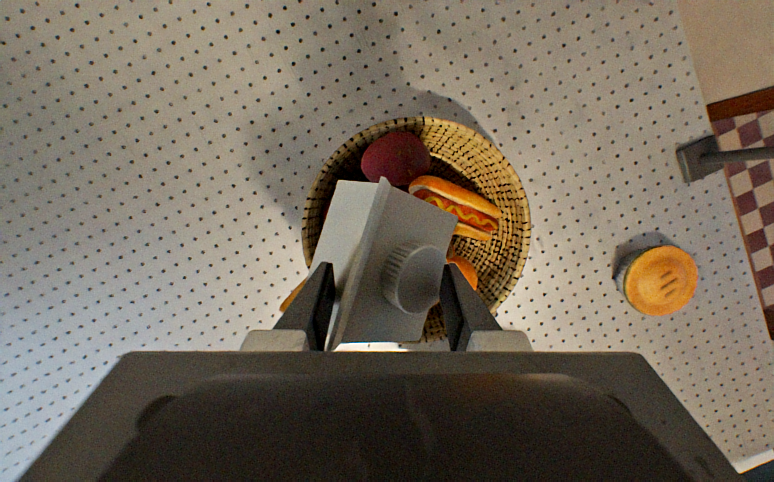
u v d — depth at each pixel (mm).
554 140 457
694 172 461
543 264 486
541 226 476
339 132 443
